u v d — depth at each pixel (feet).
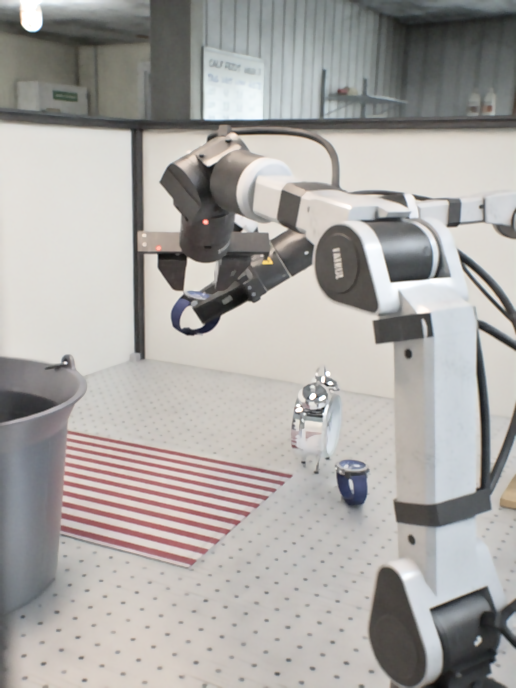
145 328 6.465
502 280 5.045
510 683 2.587
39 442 2.814
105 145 5.849
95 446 4.536
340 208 2.039
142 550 3.360
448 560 1.964
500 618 1.986
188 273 6.160
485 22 17.569
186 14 11.358
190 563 3.260
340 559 3.332
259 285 3.348
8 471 2.733
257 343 5.987
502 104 17.703
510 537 3.565
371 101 16.317
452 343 1.892
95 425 4.908
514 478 4.094
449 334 1.884
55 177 5.445
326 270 2.016
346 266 1.954
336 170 2.381
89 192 5.763
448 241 2.046
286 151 5.571
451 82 18.141
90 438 4.662
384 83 17.735
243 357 6.071
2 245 5.112
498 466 2.058
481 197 3.508
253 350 6.016
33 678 2.561
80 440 4.627
